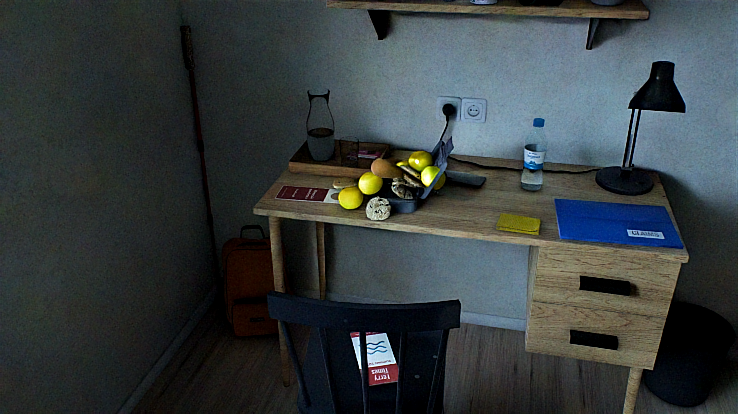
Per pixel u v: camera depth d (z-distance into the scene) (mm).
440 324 1286
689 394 2080
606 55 1926
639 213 1778
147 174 2094
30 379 1657
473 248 2360
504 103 2072
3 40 1458
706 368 2013
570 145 2085
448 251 2392
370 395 1570
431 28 2015
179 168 2293
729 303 2215
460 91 2089
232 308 2349
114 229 1947
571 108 2027
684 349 1996
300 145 2330
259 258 2339
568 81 1990
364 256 2496
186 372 2290
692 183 2048
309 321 1303
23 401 1640
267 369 2298
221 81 2284
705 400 2141
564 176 2013
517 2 1790
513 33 1962
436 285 2479
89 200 1816
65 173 1707
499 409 2116
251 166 2425
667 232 1686
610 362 1816
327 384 1605
